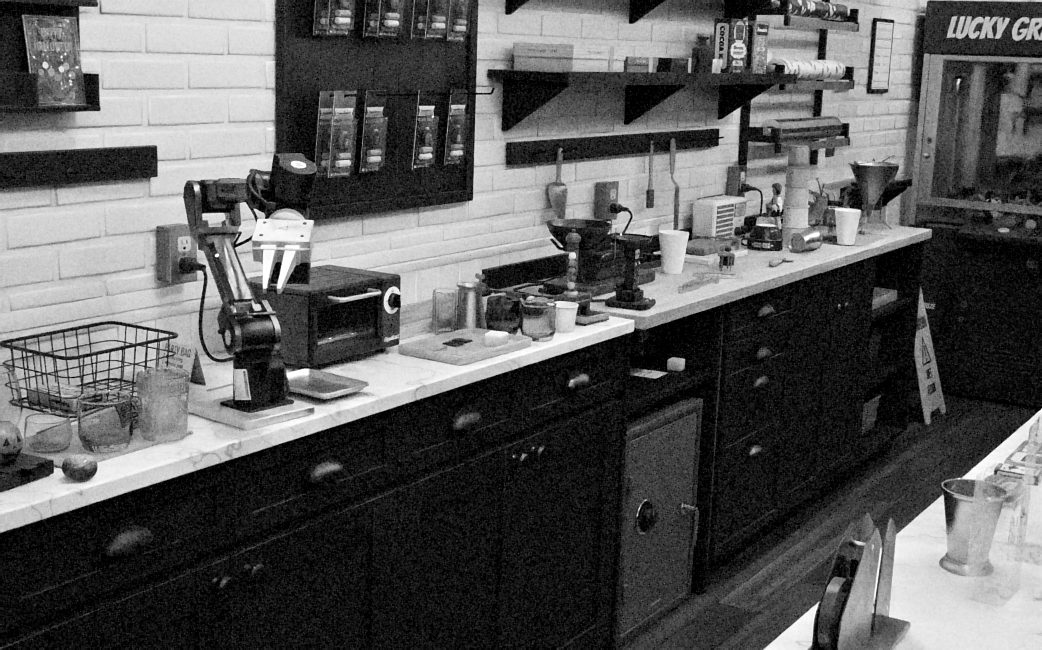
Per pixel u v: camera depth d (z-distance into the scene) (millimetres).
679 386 3698
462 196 3453
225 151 2784
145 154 2581
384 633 2655
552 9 3747
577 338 3097
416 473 2707
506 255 3717
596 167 4068
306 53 2915
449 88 3357
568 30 3828
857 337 4865
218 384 2559
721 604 3961
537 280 3829
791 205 4661
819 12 5041
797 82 4875
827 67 5165
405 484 2662
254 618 2330
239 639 2305
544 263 3848
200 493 2191
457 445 2781
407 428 2627
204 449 2153
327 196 3034
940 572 1747
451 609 2859
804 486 4586
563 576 3252
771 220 4739
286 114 2874
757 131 4852
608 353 3290
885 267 5459
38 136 2405
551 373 3075
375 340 2805
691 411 3831
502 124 3604
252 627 2328
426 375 2687
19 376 2433
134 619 2097
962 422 6072
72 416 2298
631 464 3567
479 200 3572
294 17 2869
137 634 2107
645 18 4201
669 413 3718
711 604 3959
